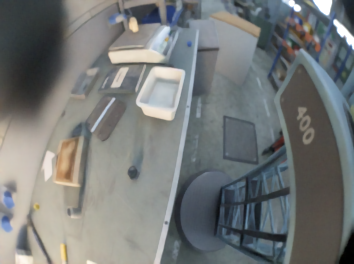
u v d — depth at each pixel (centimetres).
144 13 114.5
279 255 12.0
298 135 6.6
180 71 41.2
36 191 28.8
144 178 31.5
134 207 28.0
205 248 61.0
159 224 25.7
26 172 26.2
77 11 40.6
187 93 44.0
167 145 35.4
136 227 25.5
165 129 37.9
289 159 7.7
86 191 30.2
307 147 5.2
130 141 37.1
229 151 121.8
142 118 40.7
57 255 17.8
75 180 29.0
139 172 31.9
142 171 32.5
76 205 27.9
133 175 32.1
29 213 22.9
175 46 62.0
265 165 33.7
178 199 85.3
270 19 169.4
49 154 37.4
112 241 23.5
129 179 31.6
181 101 42.4
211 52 113.3
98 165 34.1
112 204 28.5
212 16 128.2
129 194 29.7
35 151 32.6
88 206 28.0
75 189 30.5
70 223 24.9
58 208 26.8
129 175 30.4
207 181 83.6
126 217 26.8
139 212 27.4
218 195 77.6
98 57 68.9
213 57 118.5
